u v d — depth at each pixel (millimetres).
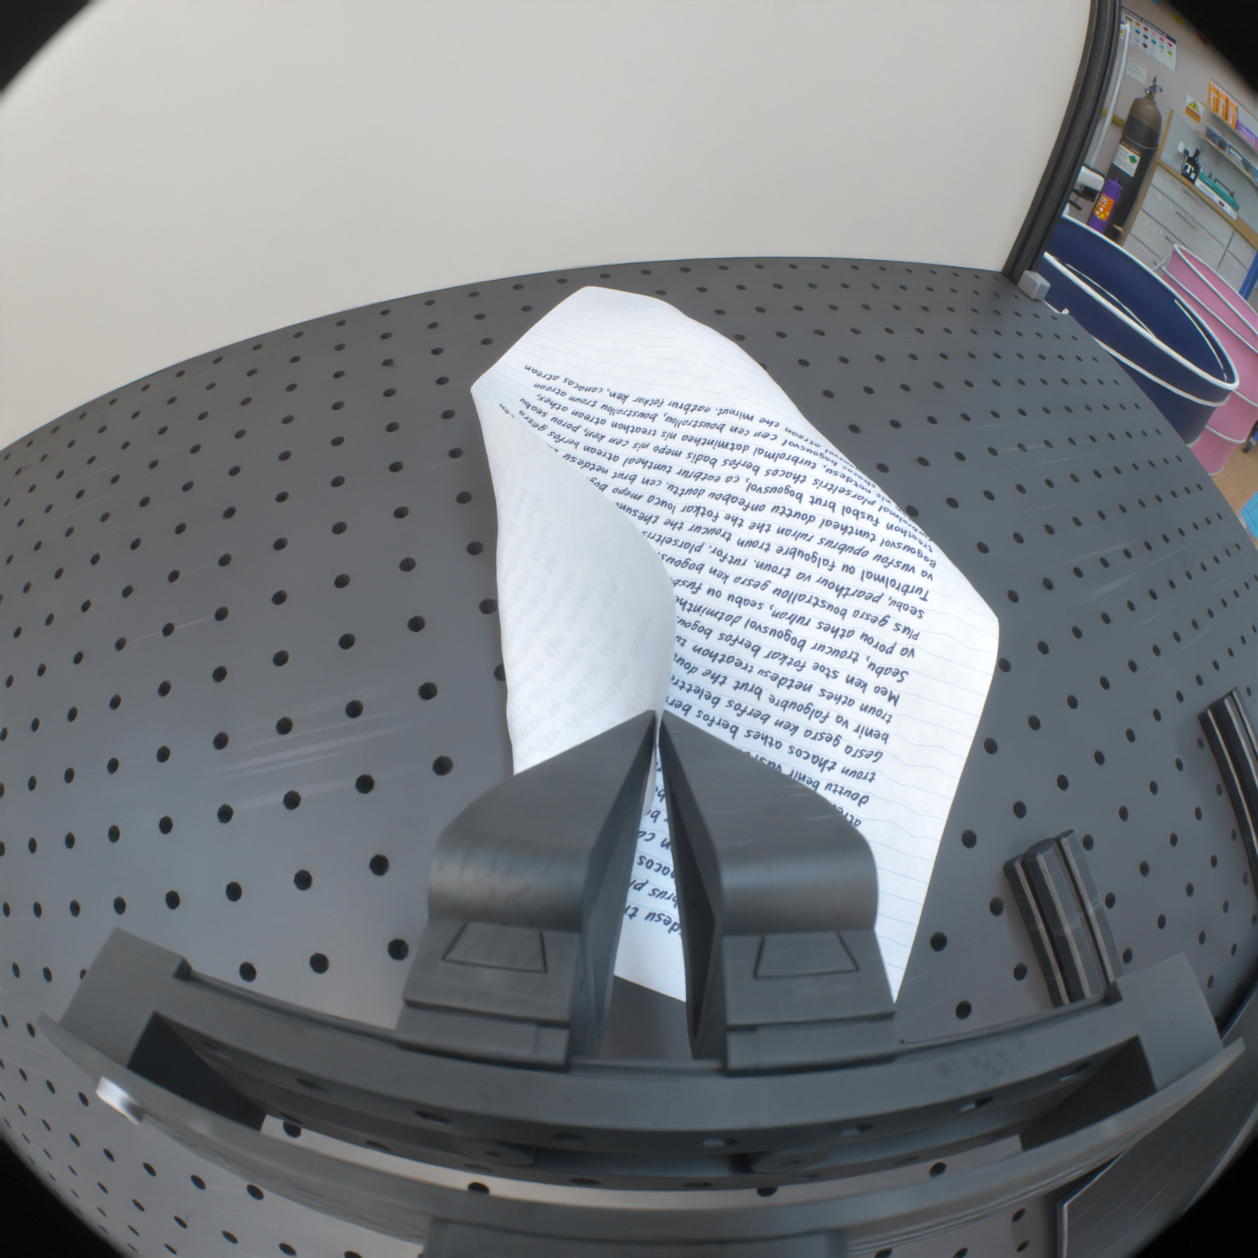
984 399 292
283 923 146
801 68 233
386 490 228
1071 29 176
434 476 233
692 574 211
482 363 271
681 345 244
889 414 273
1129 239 2112
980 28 199
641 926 155
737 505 213
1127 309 966
